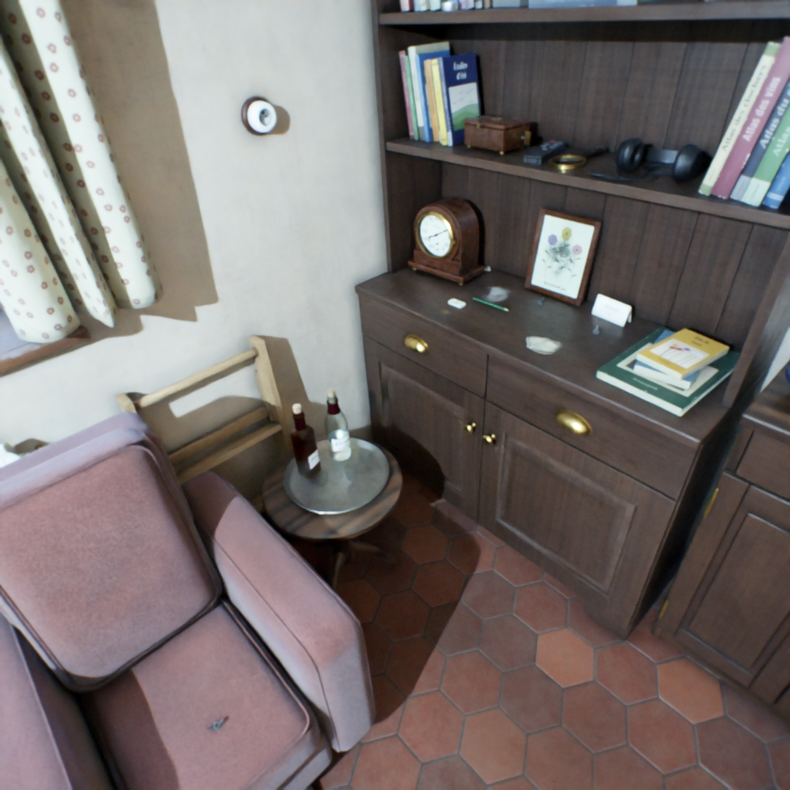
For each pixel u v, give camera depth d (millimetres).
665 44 1137
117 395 1338
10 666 981
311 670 998
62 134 969
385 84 1465
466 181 1687
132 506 998
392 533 1919
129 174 1170
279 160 1393
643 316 1448
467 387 1541
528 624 1619
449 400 1635
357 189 1602
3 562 894
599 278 1495
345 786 1314
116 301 1170
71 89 923
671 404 1128
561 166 1218
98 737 1053
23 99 872
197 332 1439
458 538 1886
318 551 1874
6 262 969
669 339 1258
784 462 1046
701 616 1379
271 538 1183
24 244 976
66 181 1032
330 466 1560
